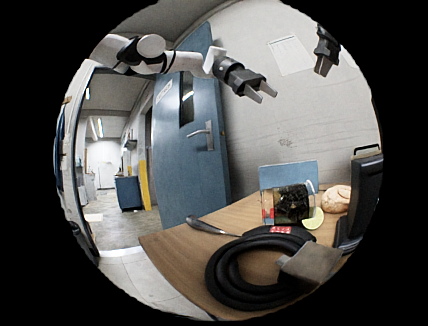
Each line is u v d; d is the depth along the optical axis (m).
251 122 0.708
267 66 0.607
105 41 0.101
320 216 0.170
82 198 1.878
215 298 0.068
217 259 0.130
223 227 0.260
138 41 0.173
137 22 0.744
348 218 0.110
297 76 0.500
